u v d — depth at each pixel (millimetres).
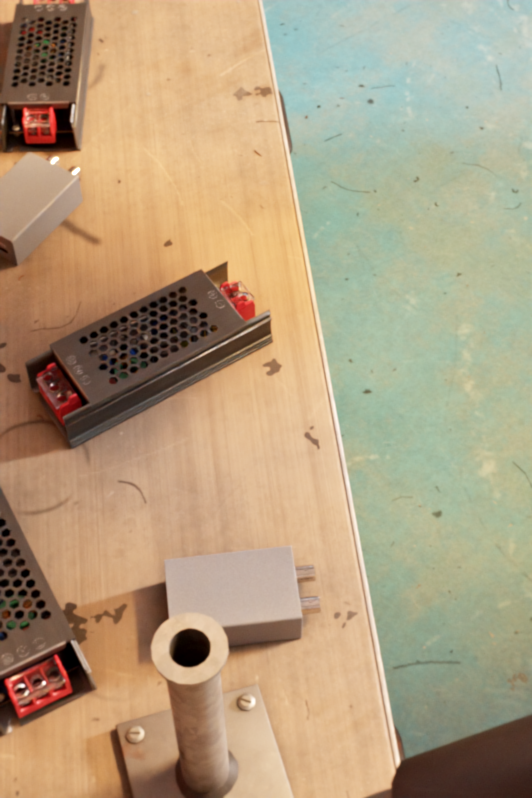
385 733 727
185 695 602
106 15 1088
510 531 1809
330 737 726
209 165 985
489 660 1699
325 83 2344
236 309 871
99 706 739
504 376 1962
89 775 716
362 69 2364
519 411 1925
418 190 2188
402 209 2163
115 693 743
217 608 745
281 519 807
